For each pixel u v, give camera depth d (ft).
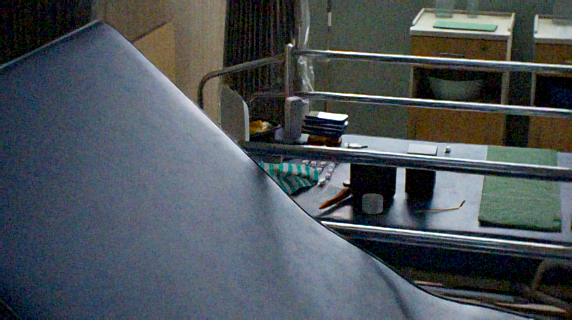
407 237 7.531
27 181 5.550
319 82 20.402
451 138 18.261
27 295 4.940
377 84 20.140
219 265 6.197
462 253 10.885
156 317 5.447
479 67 13.506
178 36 15.768
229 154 7.278
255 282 6.334
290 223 7.179
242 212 6.818
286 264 6.718
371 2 19.811
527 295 10.639
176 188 6.486
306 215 7.436
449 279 11.014
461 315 7.166
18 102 6.013
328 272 6.906
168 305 5.587
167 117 7.049
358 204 11.547
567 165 12.814
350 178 11.764
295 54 14.040
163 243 5.969
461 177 12.366
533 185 12.011
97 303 5.219
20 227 5.248
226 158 7.203
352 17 19.961
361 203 11.572
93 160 6.101
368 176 11.571
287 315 6.240
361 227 7.623
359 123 20.399
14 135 5.766
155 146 6.675
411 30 17.996
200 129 7.249
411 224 11.083
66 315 5.015
